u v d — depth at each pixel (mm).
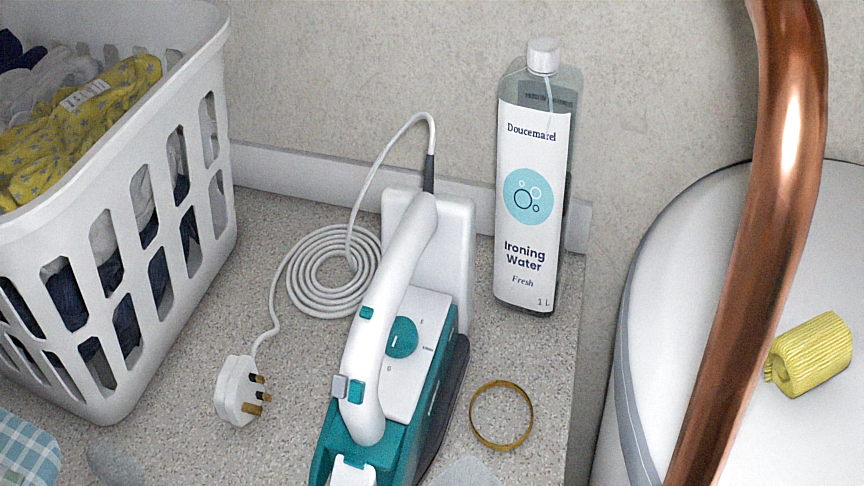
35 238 430
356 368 456
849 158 590
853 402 350
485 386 605
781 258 161
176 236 622
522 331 662
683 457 216
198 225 664
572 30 625
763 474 327
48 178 495
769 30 161
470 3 645
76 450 558
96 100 569
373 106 745
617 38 614
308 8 705
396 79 717
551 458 552
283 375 628
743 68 586
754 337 176
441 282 609
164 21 703
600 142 677
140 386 598
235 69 780
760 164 160
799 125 150
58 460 456
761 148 160
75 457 552
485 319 677
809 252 452
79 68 653
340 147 791
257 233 790
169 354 648
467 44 669
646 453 363
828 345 340
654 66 616
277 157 815
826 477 319
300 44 732
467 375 624
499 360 636
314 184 818
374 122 756
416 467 521
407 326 566
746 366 183
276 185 841
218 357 646
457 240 589
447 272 603
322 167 800
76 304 604
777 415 353
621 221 719
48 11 755
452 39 671
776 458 333
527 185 593
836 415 346
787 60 154
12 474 434
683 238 476
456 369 601
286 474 547
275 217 813
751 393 191
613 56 625
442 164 756
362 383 446
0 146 536
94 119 570
